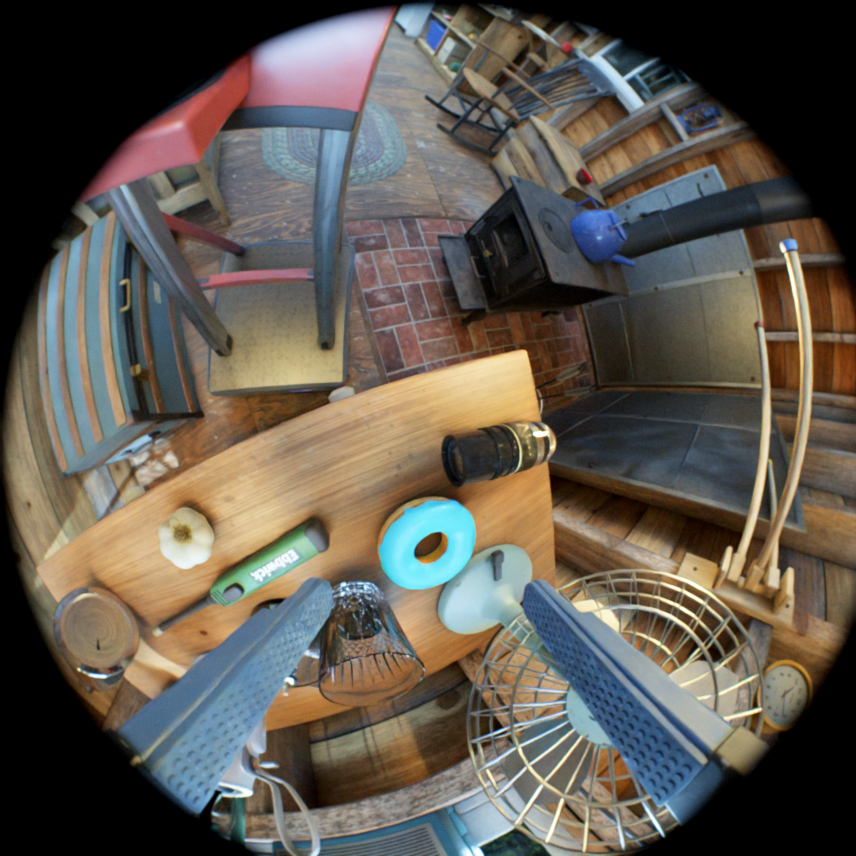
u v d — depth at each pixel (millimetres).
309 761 174
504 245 809
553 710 244
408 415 208
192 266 499
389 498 211
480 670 147
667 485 459
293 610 74
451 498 240
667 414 840
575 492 882
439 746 226
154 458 567
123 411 266
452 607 243
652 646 267
